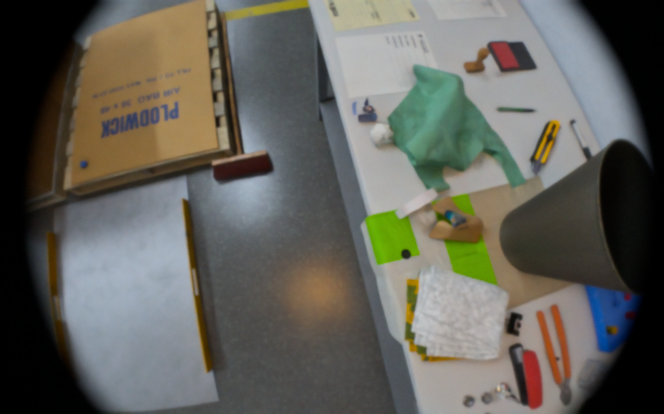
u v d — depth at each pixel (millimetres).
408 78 753
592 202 379
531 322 607
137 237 1435
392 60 766
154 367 1278
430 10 830
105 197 1480
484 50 707
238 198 1525
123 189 1502
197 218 1485
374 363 1351
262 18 1855
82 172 1379
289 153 1606
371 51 770
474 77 770
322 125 1662
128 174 1510
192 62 1582
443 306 546
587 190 395
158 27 1647
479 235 633
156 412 1225
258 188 1545
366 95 732
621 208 476
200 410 1247
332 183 1574
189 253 1377
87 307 1323
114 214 1458
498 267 636
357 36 782
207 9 1712
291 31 1834
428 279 575
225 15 1852
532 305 617
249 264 1440
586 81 743
